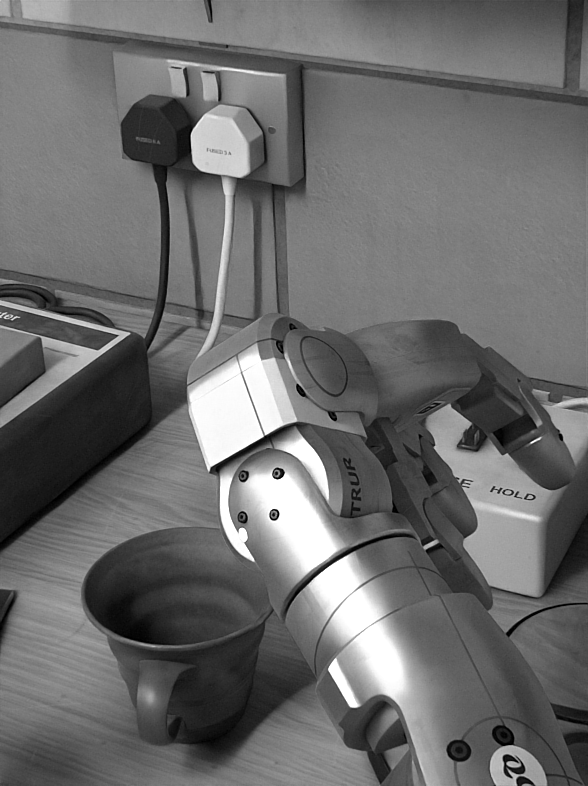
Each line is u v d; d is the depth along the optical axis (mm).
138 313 1350
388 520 591
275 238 1254
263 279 1274
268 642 951
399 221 1192
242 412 611
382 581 573
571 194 1119
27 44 1275
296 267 1254
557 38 1071
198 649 816
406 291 1218
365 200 1198
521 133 1115
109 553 887
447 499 784
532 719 550
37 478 1059
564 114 1094
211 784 850
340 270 1237
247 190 1242
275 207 1242
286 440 607
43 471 1063
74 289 1375
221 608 905
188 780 854
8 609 988
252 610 887
